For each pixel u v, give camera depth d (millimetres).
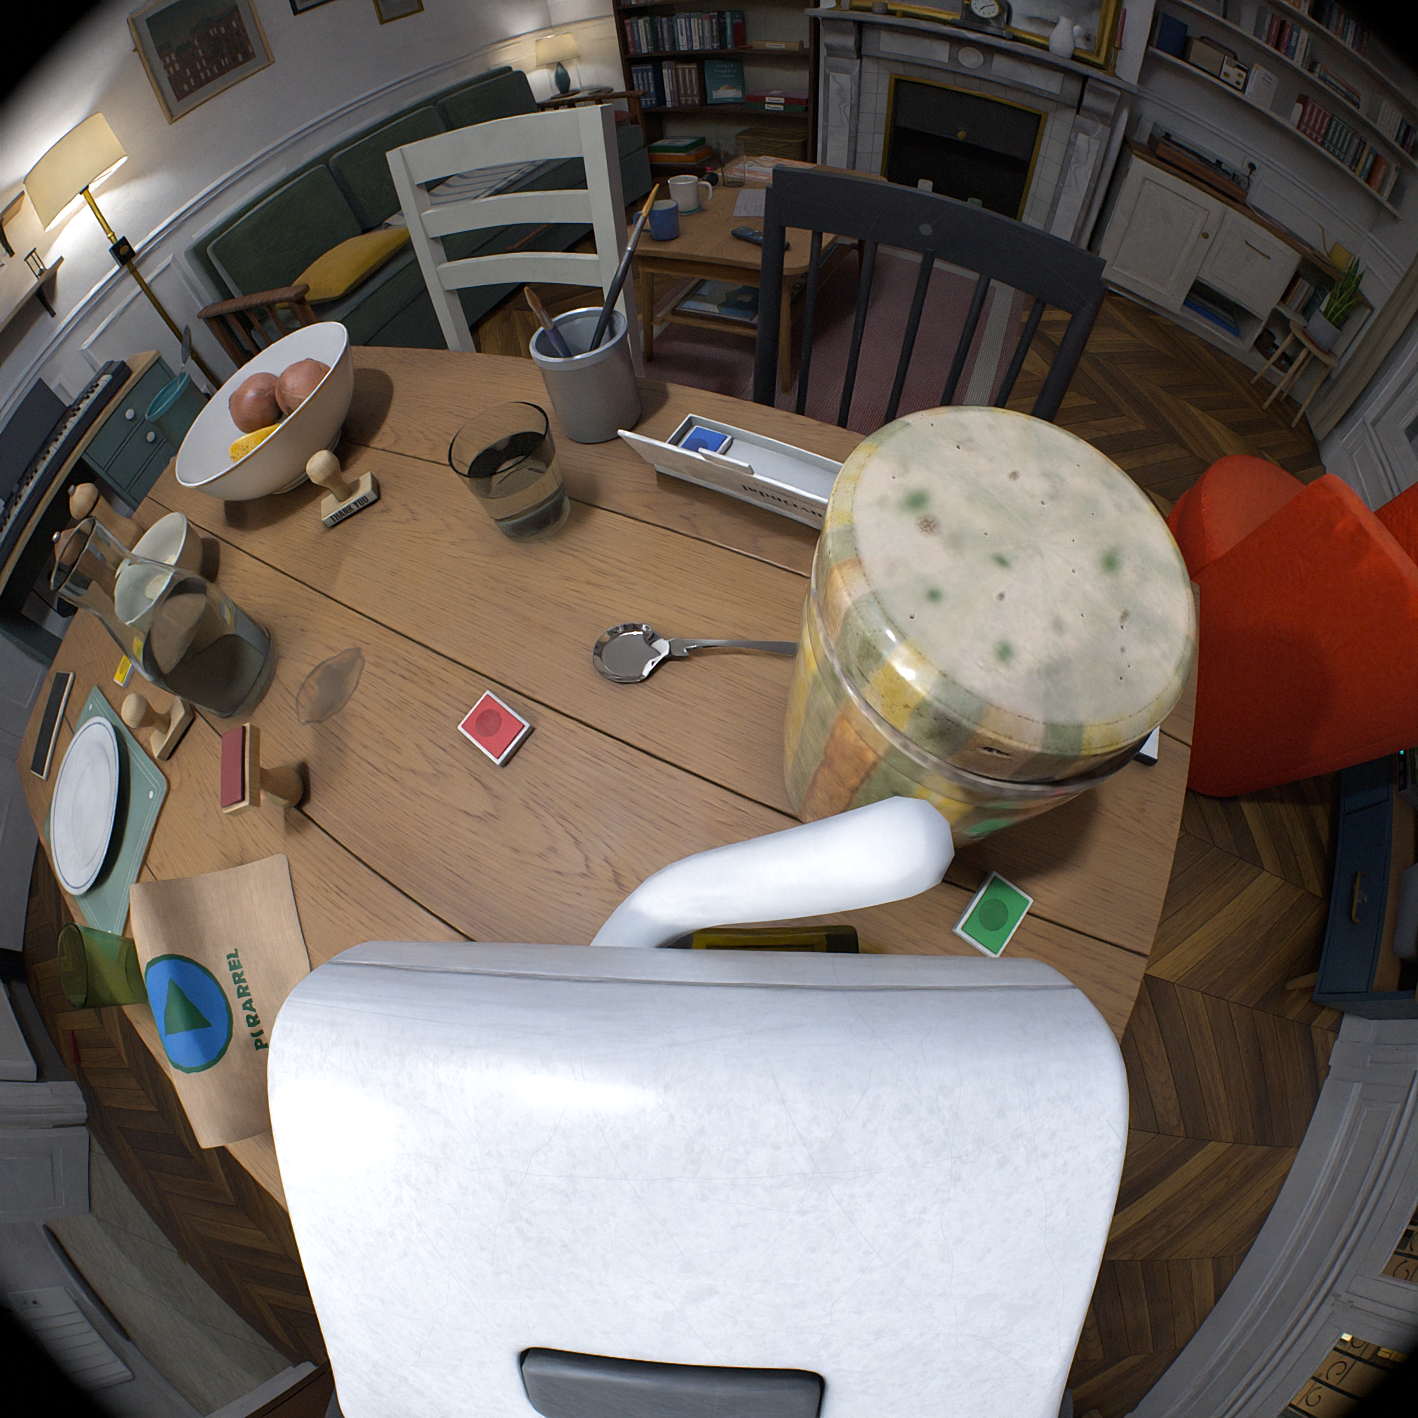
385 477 474
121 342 943
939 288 1713
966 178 1843
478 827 352
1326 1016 784
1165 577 133
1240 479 759
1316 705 562
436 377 527
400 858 346
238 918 317
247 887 329
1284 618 561
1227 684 730
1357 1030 691
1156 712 120
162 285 973
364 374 551
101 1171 660
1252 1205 626
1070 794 141
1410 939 517
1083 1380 501
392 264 1290
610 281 702
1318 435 1352
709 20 1309
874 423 1437
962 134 1464
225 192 955
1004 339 1591
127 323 924
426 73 1268
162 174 653
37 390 669
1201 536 744
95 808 356
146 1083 844
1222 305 1669
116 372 845
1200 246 1288
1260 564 581
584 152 512
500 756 359
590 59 1749
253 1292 615
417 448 484
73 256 538
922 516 140
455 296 805
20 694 994
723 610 398
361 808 359
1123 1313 584
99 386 822
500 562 424
